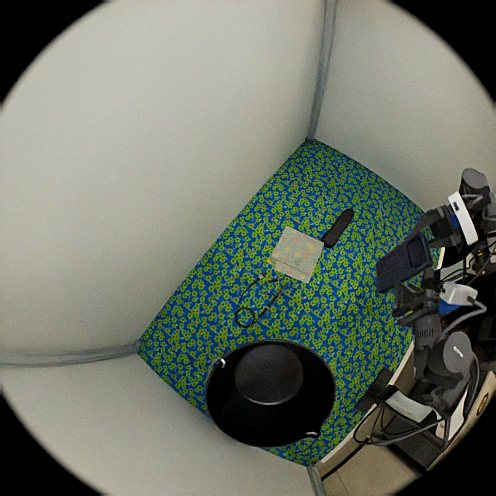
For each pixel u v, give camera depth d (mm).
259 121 504
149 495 104
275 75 400
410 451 450
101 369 399
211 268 734
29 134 94
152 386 518
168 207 433
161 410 430
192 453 316
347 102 612
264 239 755
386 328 601
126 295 464
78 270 284
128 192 309
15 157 90
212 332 657
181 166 387
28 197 137
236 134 466
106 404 295
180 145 345
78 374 303
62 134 141
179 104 273
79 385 275
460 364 105
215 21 169
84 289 317
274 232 761
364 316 628
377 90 467
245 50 270
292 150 862
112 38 93
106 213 289
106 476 92
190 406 549
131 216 349
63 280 256
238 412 464
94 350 416
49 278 222
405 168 664
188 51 197
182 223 518
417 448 421
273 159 754
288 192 816
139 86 190
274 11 202
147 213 384
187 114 304
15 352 143
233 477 275
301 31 304
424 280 621
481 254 279
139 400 406
